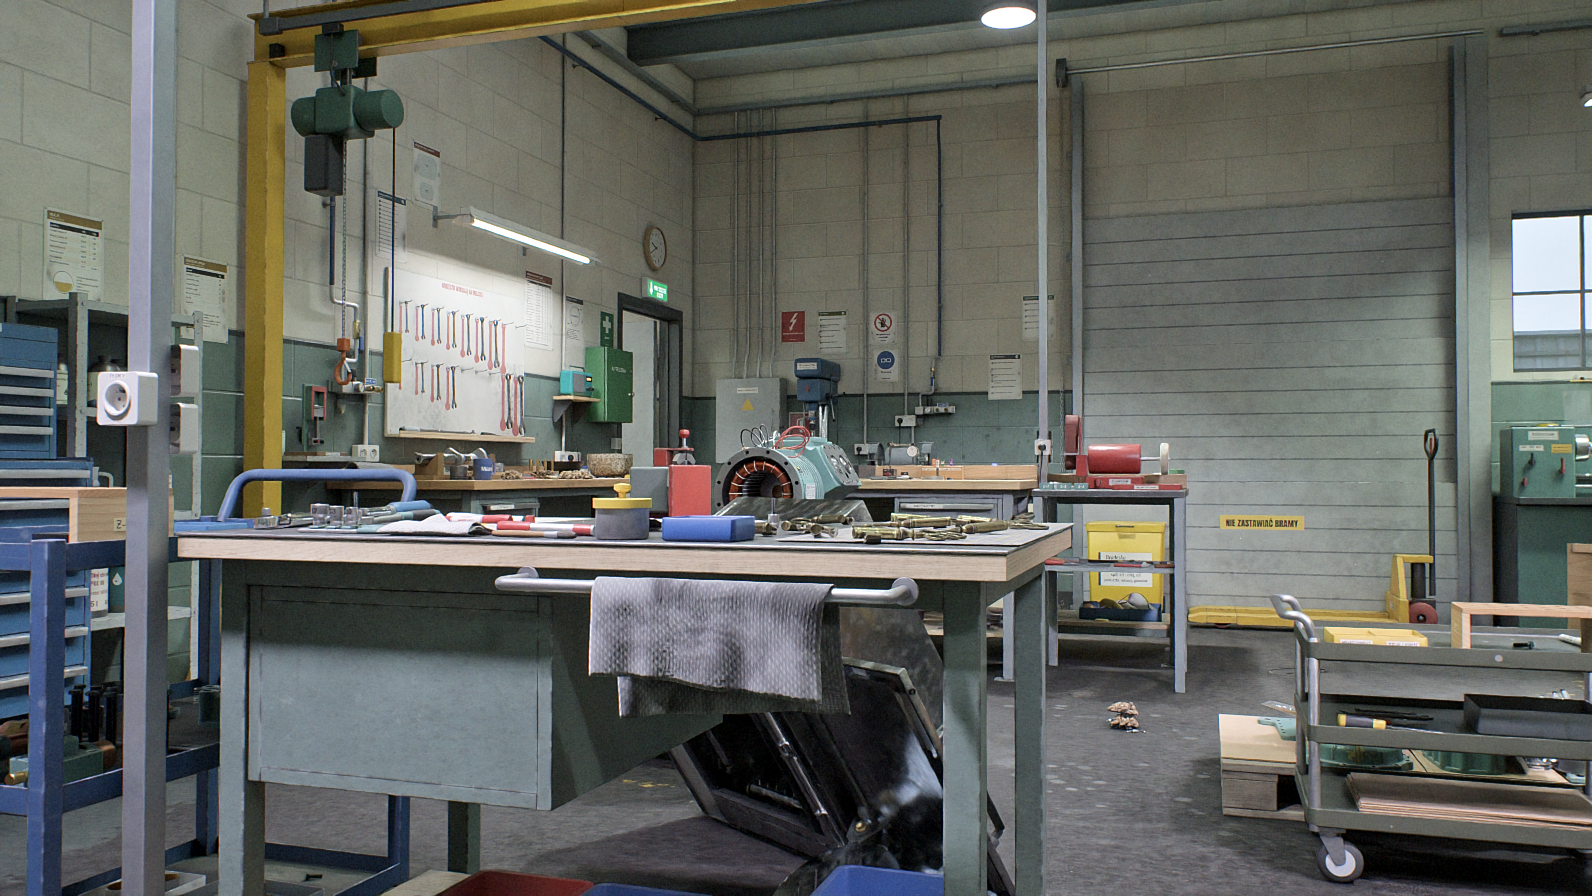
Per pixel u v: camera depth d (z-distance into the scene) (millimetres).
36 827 1626
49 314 3963
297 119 4681
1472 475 7325
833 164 8796
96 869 2849
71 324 3799
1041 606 1960
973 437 8436
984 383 8419
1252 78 7905
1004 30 8115
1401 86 7625
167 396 1748
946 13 7427
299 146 5163
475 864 2312
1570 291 7426
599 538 1580
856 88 8752
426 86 6009
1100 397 8069
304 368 5185
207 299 4679
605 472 6625
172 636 4516
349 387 5346
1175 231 7988
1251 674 5619
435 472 5251
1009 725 4481
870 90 8719
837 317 8761
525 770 1617
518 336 6771
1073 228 8075
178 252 4551
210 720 2187
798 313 8856
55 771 1641
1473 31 7412
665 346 8891
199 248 4646
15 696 3406
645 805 3401
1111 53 8191
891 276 8643
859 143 8737
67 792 1658
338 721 1713
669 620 1413
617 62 7938
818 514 2867
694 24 7957
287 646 1743
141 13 1734
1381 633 2894
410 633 1678
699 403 9092
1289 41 7838
